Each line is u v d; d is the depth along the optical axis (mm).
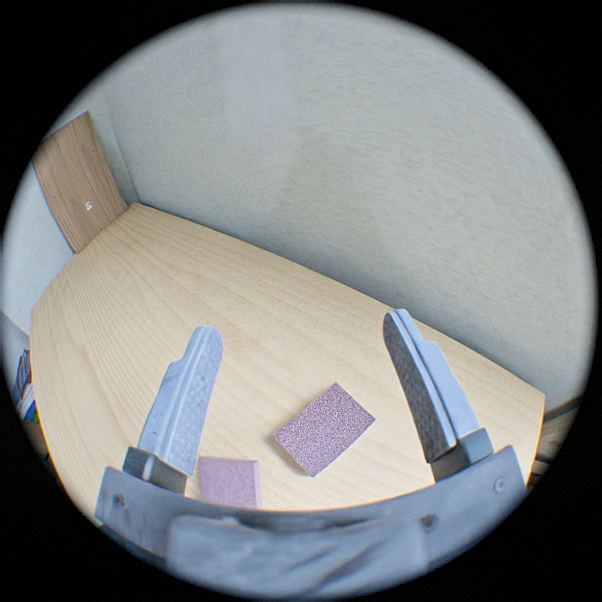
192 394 75
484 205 175
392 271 345
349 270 406
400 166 215
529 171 102
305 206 355
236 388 282
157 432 55
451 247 247
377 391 269
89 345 321
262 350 315
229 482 184
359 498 183
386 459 212
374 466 208
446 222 228
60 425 200
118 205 647
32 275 404
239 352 314
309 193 330
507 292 218
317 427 225
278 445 235
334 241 377
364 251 353
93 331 342
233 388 282
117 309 375
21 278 346
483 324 282
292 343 320
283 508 181
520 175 115
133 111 349
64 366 285
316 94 192
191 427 68
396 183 236
